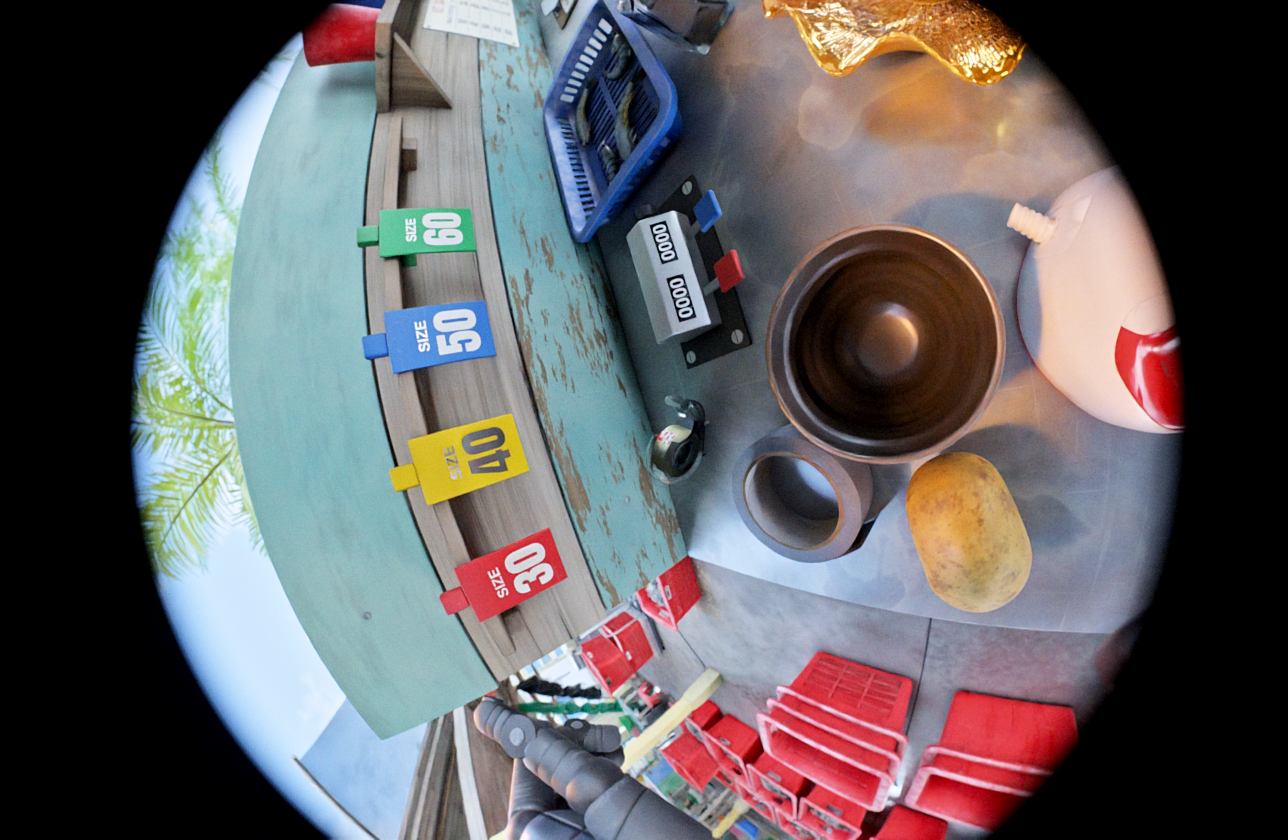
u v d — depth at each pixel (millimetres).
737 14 129
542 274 321
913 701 777
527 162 316
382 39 105
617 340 378
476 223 273
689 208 244
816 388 169
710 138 205
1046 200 62
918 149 104
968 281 80
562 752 67
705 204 202
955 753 402
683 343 302
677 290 243
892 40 56
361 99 165
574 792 55
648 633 2563
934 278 103
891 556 186
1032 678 399
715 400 293
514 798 53
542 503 293
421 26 188
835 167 146
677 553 396
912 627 792
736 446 287
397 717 158
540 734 73
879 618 902
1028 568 79
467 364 262
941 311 111
